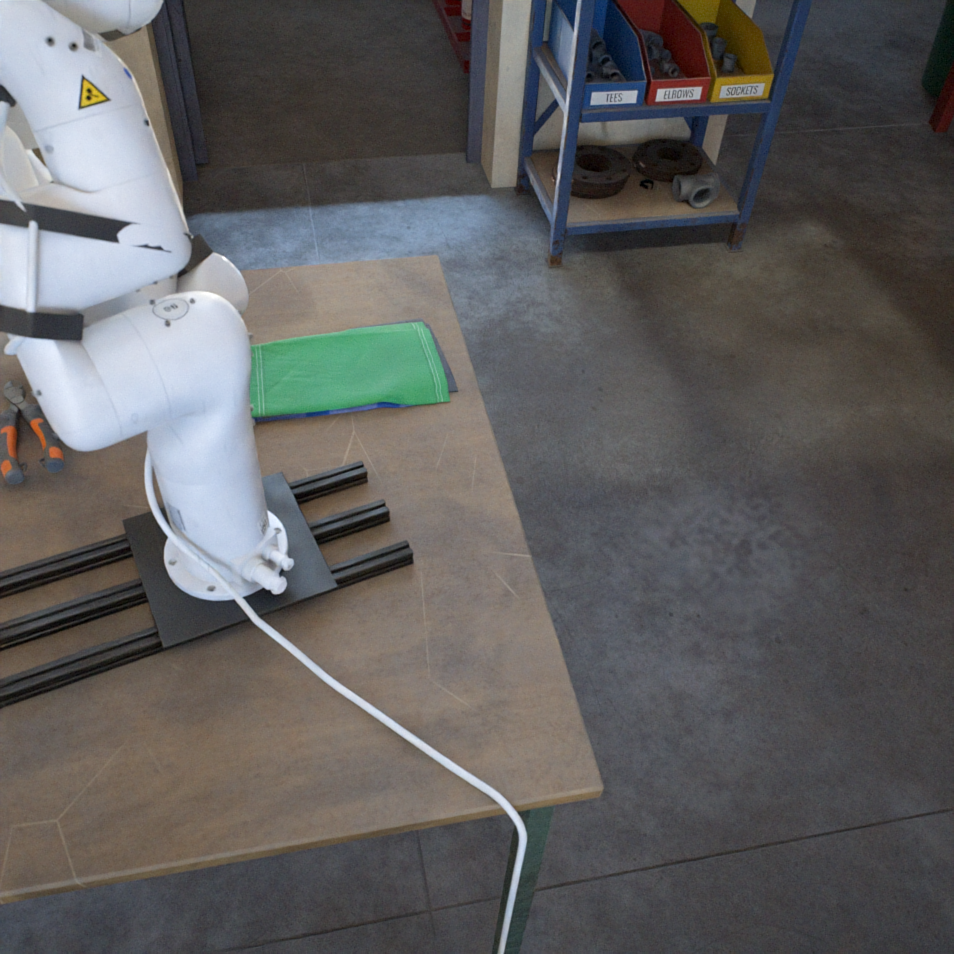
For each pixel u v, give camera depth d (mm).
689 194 2762
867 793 1726
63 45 680
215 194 2964
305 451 1152
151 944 1505
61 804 849
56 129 700
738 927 1560
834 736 1800
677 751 1766
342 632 982
